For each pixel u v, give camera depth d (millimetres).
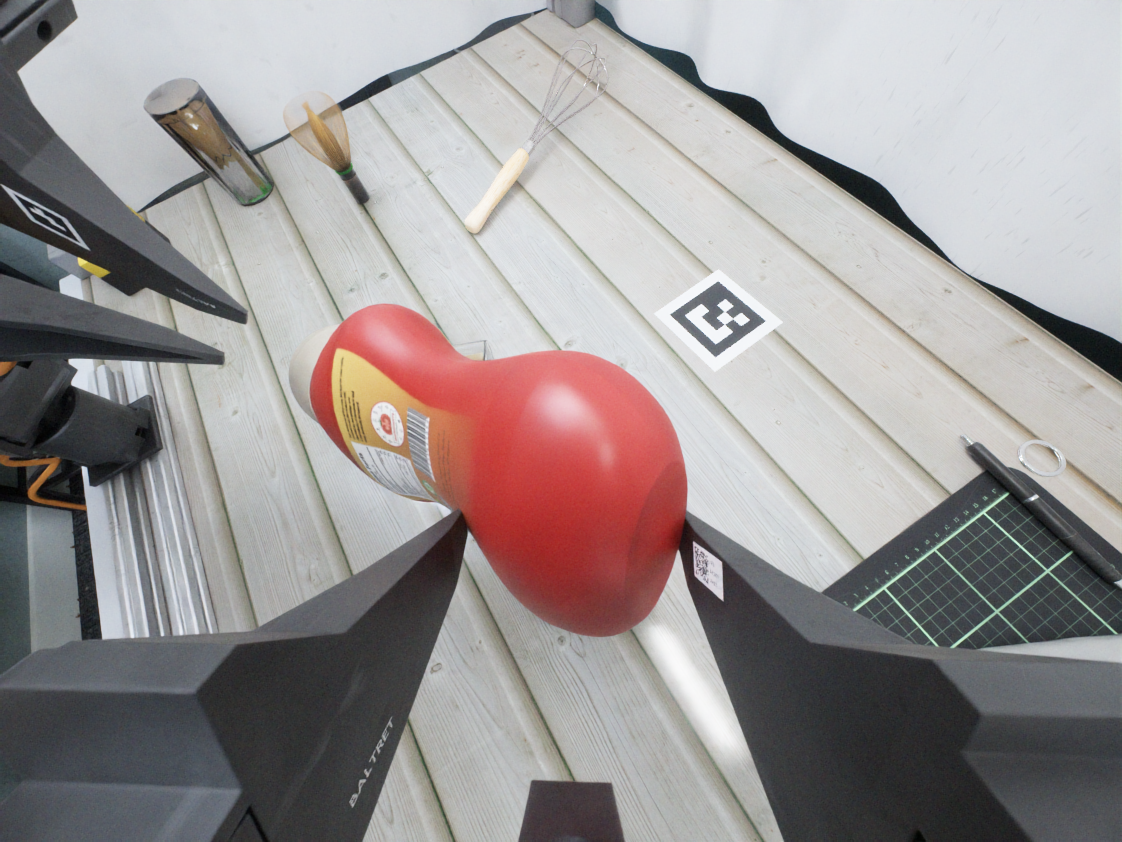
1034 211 327
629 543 88
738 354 385
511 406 91
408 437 135
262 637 59
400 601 86
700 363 386
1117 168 283
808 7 399
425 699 310
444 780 290
